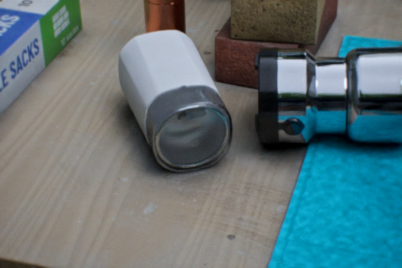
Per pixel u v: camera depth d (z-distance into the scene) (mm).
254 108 1072
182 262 855
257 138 1021
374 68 938
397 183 940
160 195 939
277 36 1065
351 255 853
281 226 895
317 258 850
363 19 1251
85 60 1174
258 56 966
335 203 915
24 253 871
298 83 941
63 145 1017
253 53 1079
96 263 857
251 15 1057
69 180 964
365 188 934
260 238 881
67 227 901
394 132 947
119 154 1001
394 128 942
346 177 950
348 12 1270
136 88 984
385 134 951
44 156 1001
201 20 1260
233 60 1096
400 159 975
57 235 891
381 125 941
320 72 954
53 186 956
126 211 919
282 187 946
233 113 1064
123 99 1094
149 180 961
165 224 901
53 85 1124
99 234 891
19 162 993
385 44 1182
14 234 894
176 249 870
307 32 1054
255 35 1070
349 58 958
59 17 1173
